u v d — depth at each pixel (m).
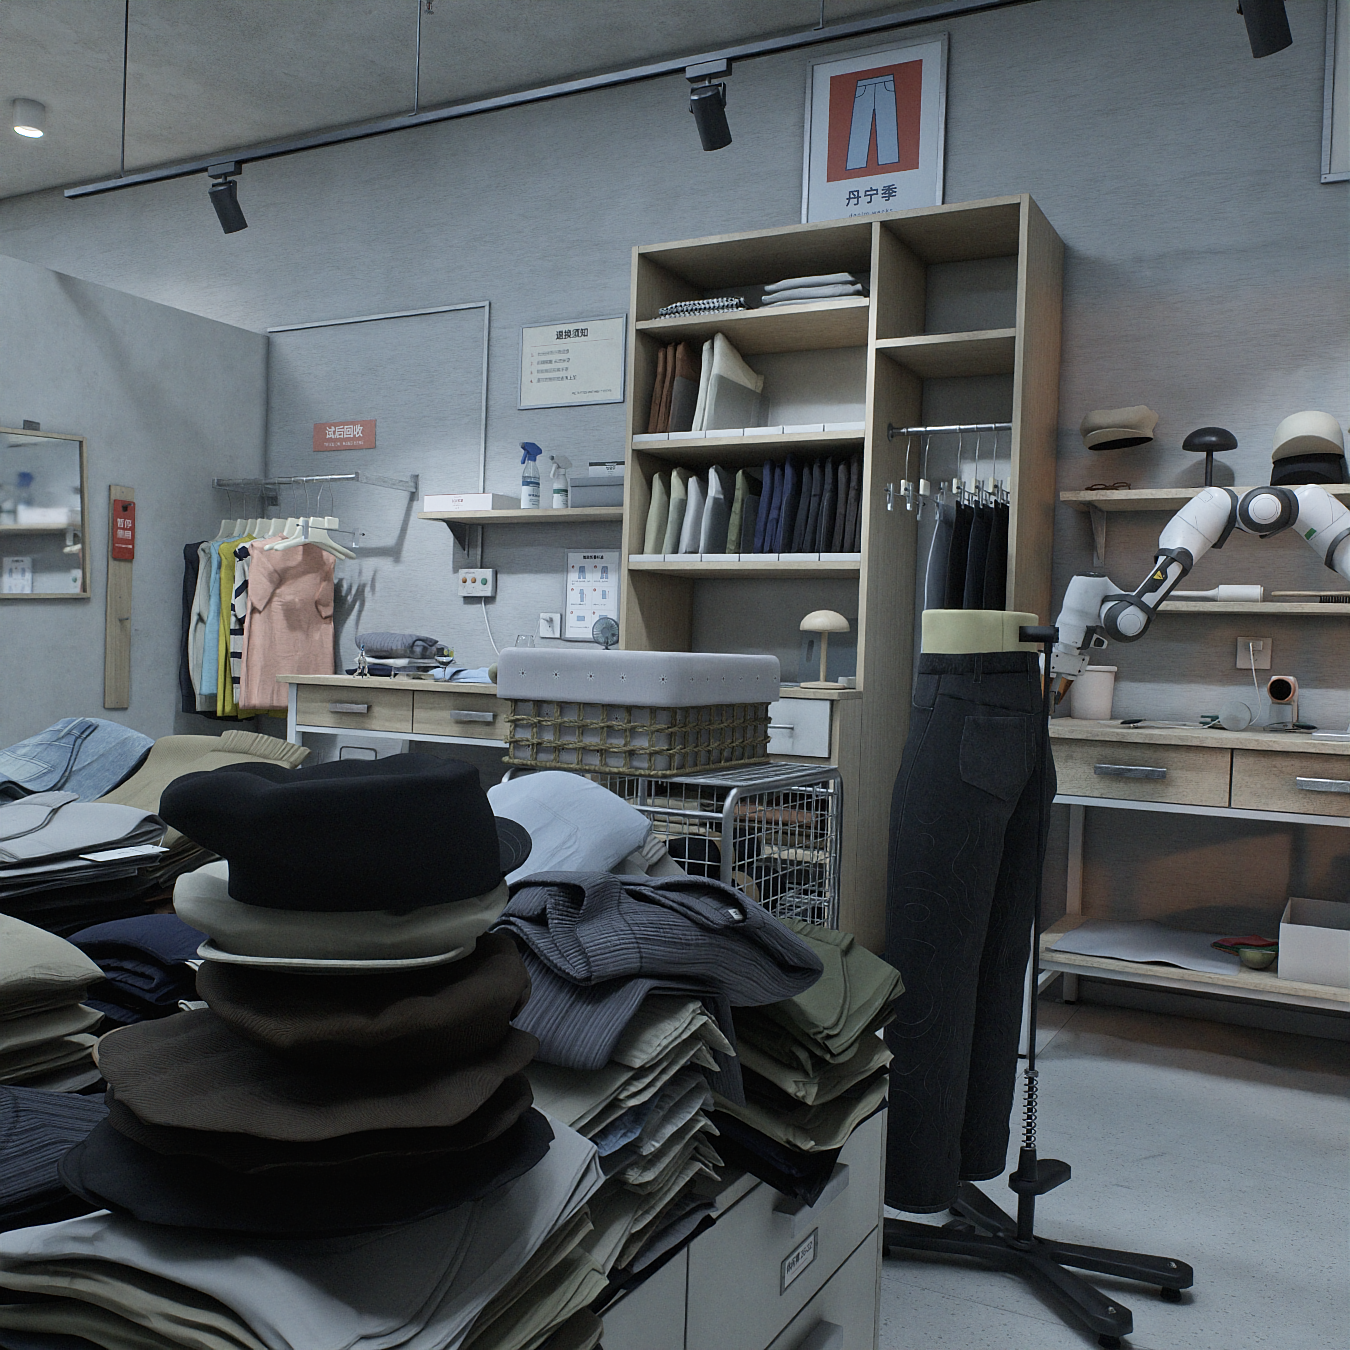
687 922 1.131
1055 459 3.766
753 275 4.124
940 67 3.931
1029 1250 2.028
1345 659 3.427
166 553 4.861
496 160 4.733
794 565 3.690
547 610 4.625
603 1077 1.051
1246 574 3.541
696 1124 1.133
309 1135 0.717
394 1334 0.755
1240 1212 2.312
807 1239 1.439
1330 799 2.853
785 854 3.518
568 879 1.131
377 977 0.866
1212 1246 2.171
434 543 4.866
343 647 5.079
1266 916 3.517
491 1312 0.837
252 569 4.617
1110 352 3.711
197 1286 0.720
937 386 3.943
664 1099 1.113
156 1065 0.792
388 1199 0.764
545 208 4.631
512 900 1.150
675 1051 1.102
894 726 3.845
